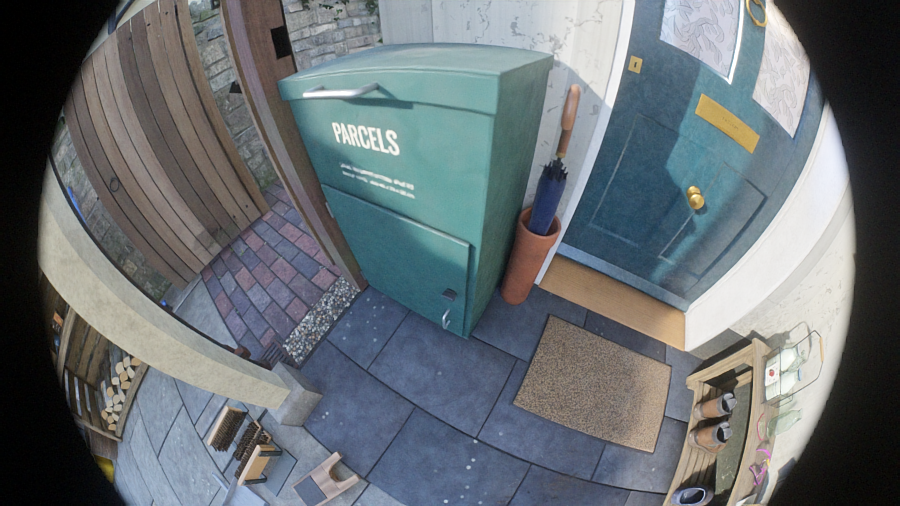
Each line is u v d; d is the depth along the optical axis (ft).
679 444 1.719
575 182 2.181
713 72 0.988
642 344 2.866
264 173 5.606
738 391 1.483
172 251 3.019
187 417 1.962
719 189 1.726
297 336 3.204
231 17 0.794
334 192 2.040
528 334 3.177
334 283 3.806
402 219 1.758
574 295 3.491
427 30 1.745
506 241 2.580
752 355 1.154
